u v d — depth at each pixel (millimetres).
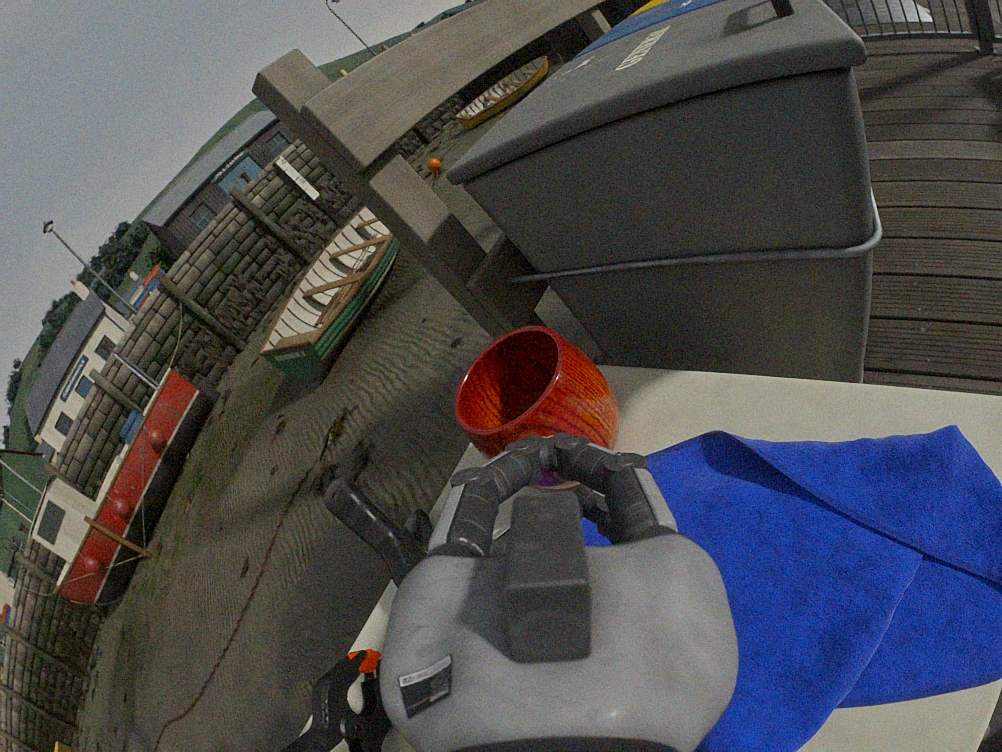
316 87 331
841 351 304
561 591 57
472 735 53
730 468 229
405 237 449
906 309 583
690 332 419
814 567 157
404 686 72
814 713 104
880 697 89
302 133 352
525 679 59
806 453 190
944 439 124
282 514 3862
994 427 109
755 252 277
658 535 92
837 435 192
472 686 61
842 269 238
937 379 472
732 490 214
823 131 165
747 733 115
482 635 70
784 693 124
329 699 217
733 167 230
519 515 79
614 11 1086
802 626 142
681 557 83
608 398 266
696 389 285
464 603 81
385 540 281
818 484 176
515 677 60
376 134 368
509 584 58
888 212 711
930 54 741
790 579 163
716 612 74
